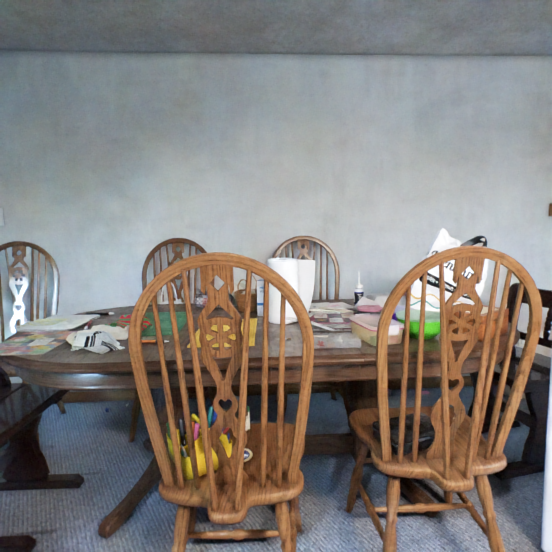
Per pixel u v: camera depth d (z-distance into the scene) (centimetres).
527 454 189.2
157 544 150.5
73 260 265.3
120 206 263.1
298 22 218.6
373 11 208.8
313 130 265.1
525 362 115.7
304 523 159.8
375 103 265.6
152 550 147.8
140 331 99.3
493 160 275.1
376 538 151.7
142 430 236.0
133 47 245.2
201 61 255.6
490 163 275.2
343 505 169.8
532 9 211.3
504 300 109.4
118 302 270.5
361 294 209.5
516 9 210.7
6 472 183.1
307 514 164.8
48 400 167.8
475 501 171.2
